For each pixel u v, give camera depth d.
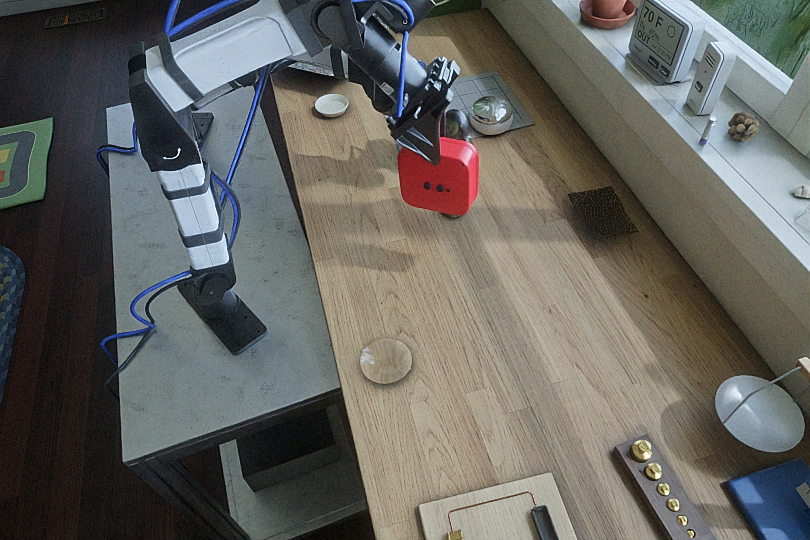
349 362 0.873
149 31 3.174
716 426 0.787
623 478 0.747
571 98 1.236
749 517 0.701
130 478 1.580
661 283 0.946
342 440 1.471
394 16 0.681
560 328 0.897
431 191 0.852
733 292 0.883
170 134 0.678
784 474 0.729
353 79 0.967
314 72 1.289
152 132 0.668
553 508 0.715
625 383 0.833
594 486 0.742
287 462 1.340
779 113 0.855
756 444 0.704
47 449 1.643
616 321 0.902
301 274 1.050
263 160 1.261
